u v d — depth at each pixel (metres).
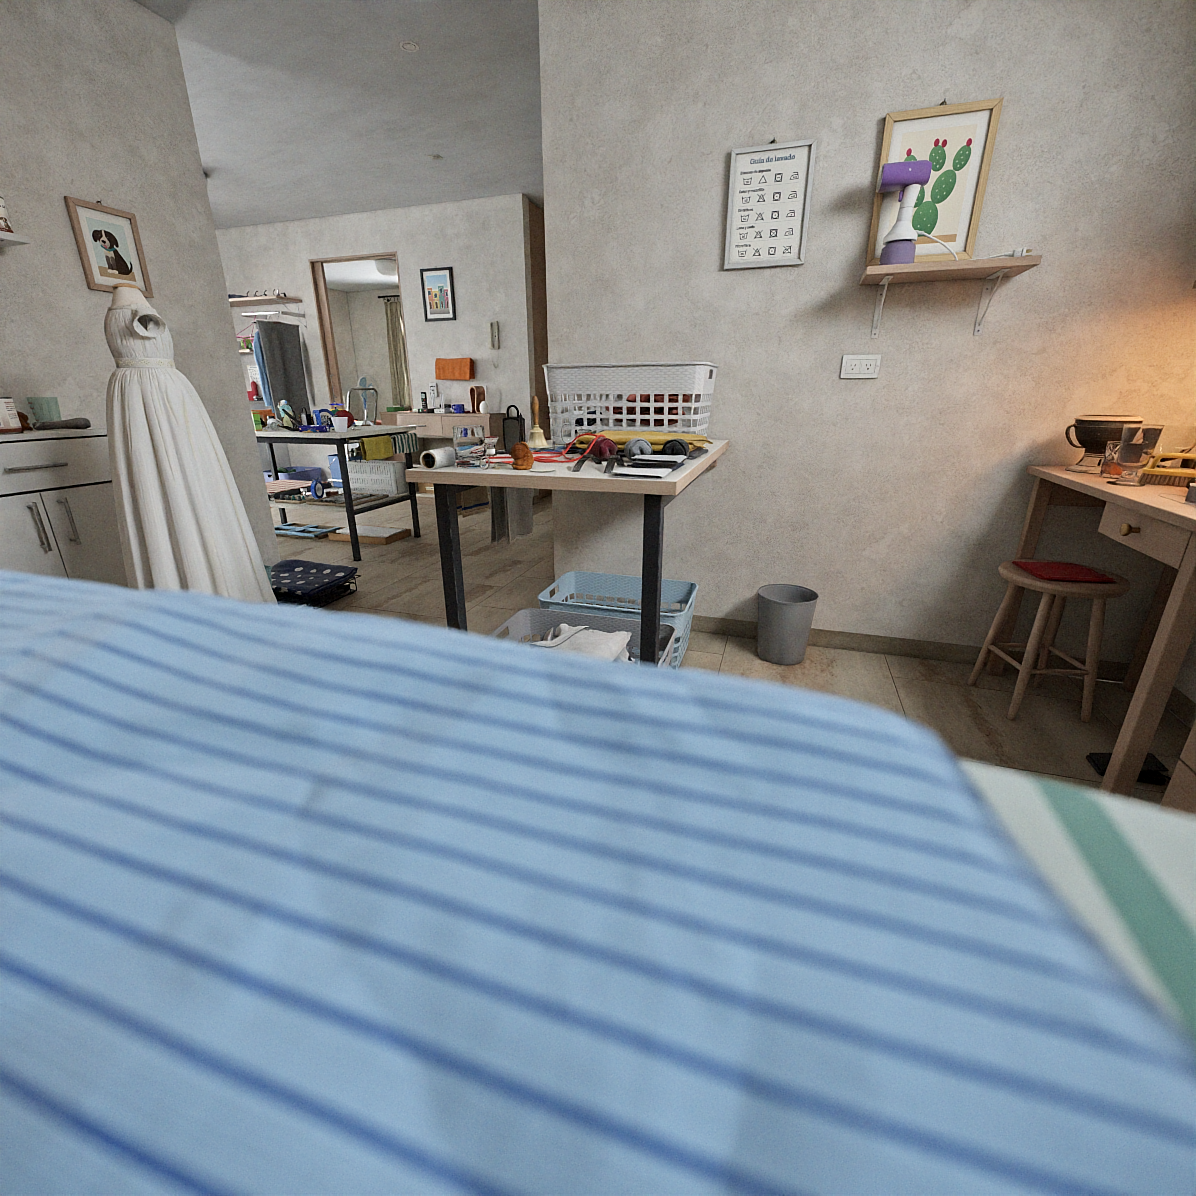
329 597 2.813
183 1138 0.060
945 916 0.085
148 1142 0.059
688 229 1.979
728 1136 0.059
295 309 5.337
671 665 2.035
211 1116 0.061
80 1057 0.067
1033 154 1.647
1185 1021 0.074
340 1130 0.060
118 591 0.205
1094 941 0.083
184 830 0.101
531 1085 0.064
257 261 5.299
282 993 0.074
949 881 0.091
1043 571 1.732
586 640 1.725
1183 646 1.166
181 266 2.491
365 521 4.582
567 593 2.408
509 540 1.975
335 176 4.035
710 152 1.887
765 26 1.740
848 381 1.977
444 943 0.080
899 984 0.075
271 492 3.664
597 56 1.899
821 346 1.968
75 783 0.113
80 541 1.892
